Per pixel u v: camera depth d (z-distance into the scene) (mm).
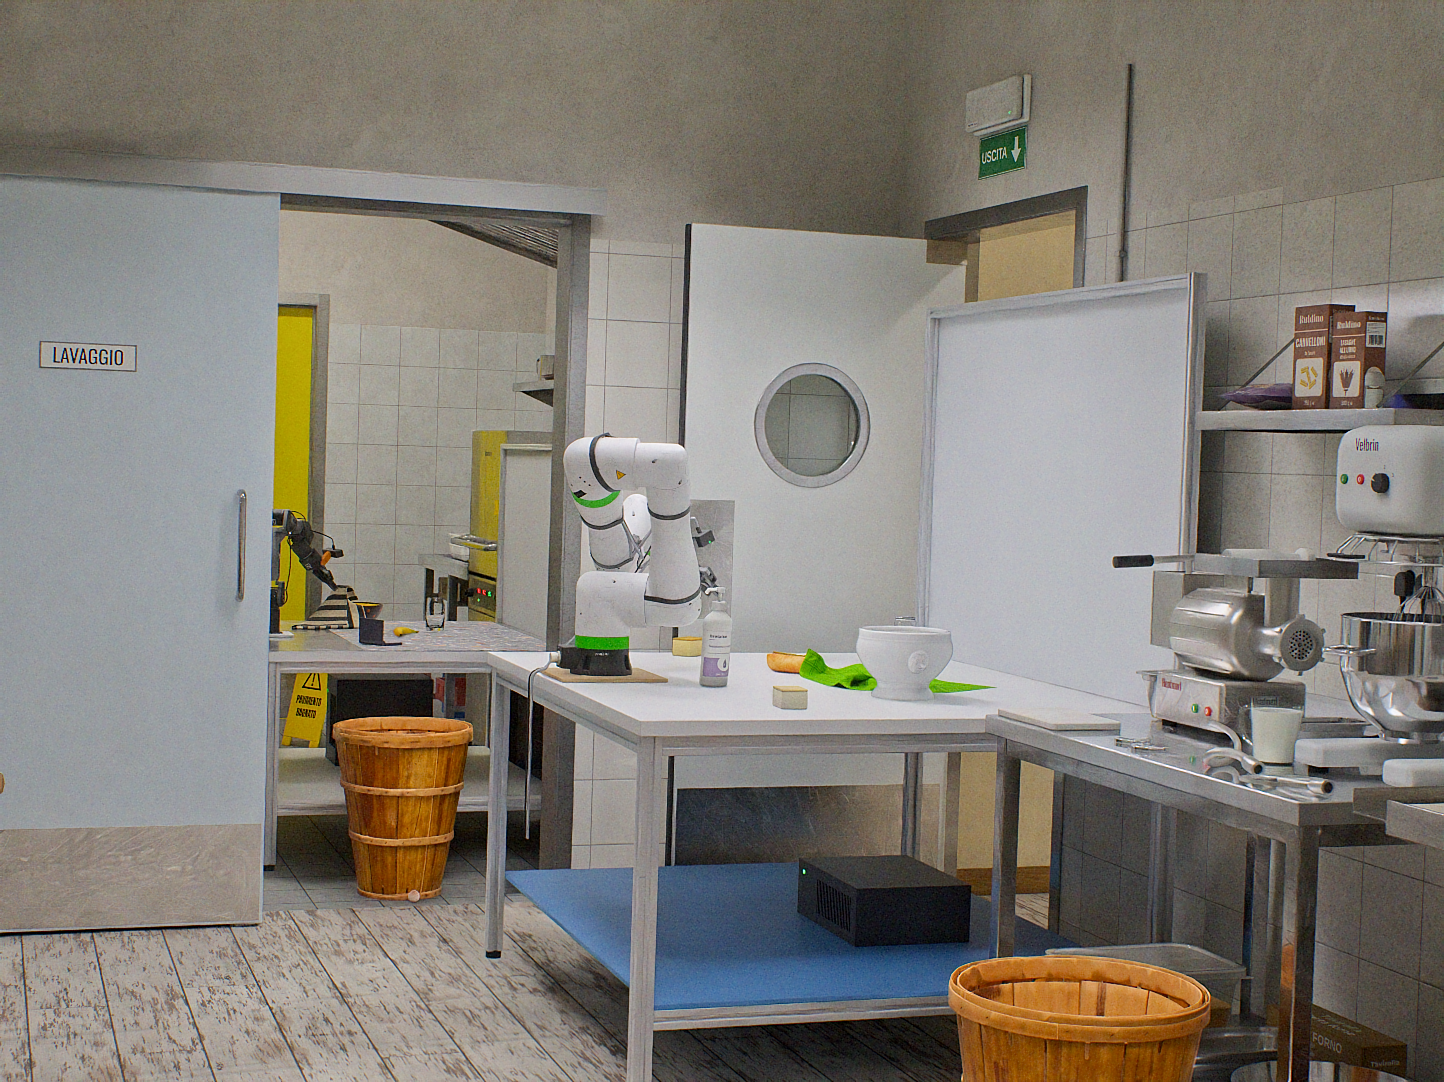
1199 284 4918
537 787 7519
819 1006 4709
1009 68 6139
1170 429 5050
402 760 6586
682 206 6623
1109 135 5584
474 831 7923
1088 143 5690
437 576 11038
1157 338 5115
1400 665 3674
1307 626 4201
